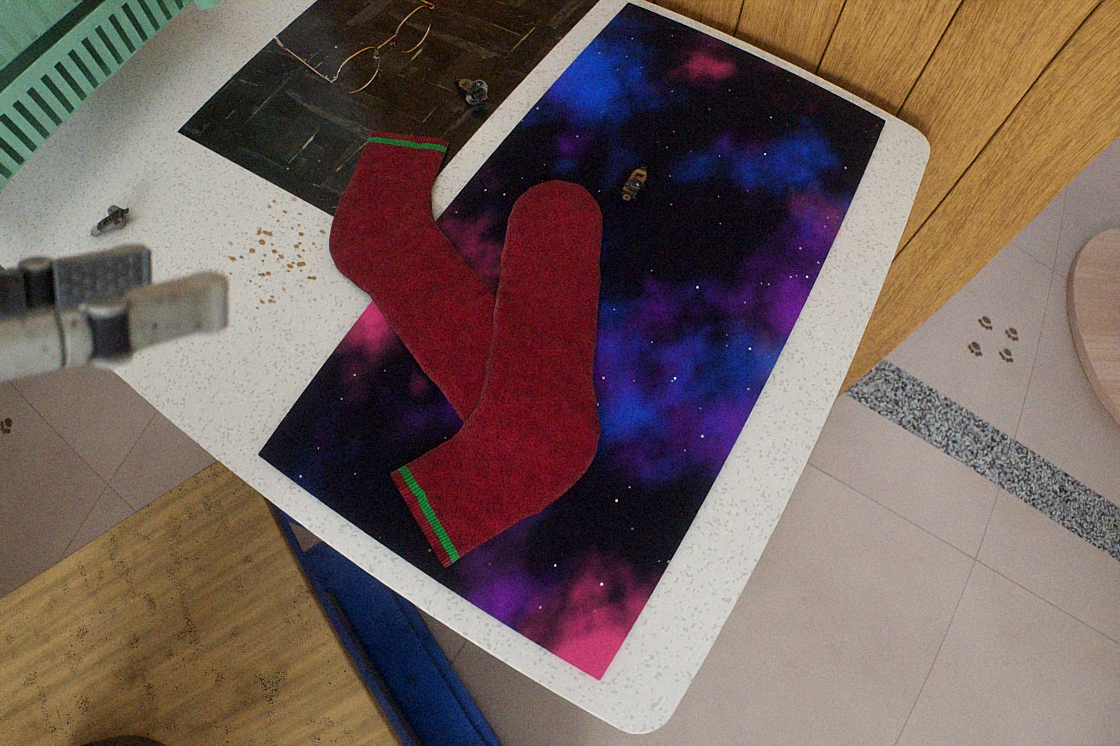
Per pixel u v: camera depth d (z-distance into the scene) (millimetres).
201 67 610
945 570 1150
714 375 482
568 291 497
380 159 546
